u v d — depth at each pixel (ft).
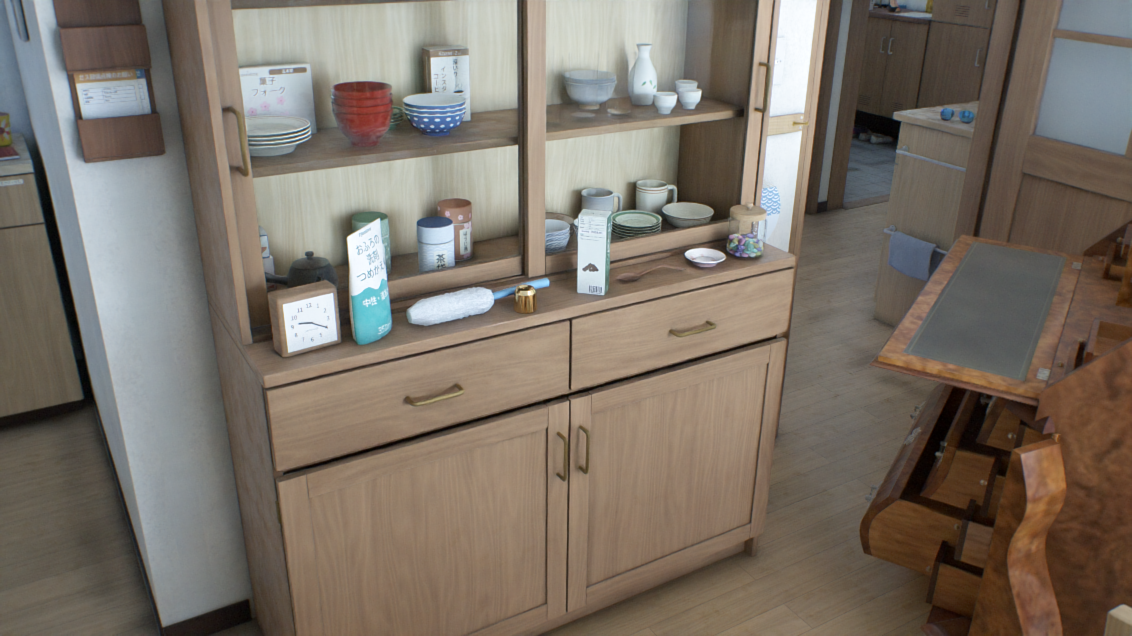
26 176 9.740
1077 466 6.462
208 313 6.824
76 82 5.845
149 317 6.615
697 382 7.472
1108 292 8.124
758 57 7.253
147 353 6.697
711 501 8.121
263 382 5.557
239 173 5.617
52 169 8.283
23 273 10.048
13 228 9.849
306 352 5.828
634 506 7.634
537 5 6.137
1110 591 6.642
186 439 7.077
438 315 6.171
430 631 6.959
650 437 7.446
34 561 8.564
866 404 11.489
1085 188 10.088
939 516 7.578
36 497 9.462
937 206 12.535
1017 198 10.863
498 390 6.469
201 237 6.436
